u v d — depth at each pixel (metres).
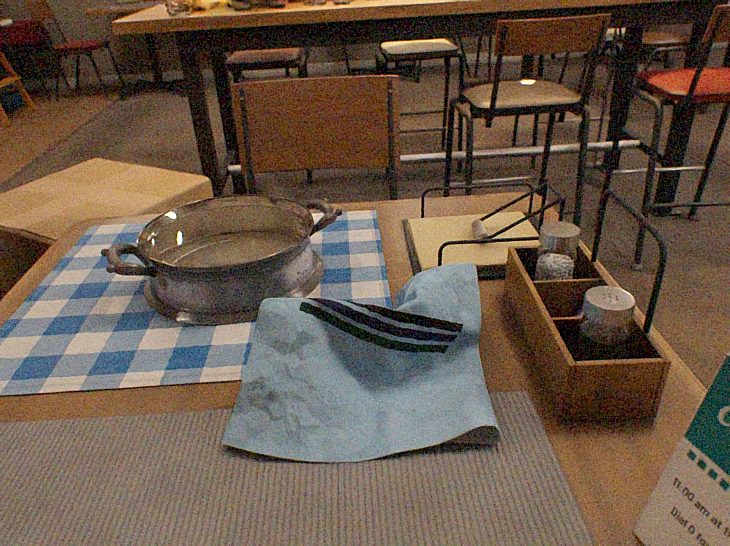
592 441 0.481
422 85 5.115
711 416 0.351
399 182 3.104
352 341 0.526
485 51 5.785
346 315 0.519
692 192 2.773
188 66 2.217
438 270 0.589
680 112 2.365
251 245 0.806
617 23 2.148
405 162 2.733
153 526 0.429
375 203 0.947
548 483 0.443
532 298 0.569
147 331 0.654
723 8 1.678
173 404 0.548
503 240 0.689
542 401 0.525
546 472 0.452
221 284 0.645
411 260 0.757
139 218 0.940
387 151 1.327
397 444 0.477
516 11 2.118
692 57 2.262
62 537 0.425
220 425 0.516
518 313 0.625
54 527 0.433
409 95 4.818
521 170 3.155
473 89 2.062
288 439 0.480
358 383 0.534
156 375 0.584
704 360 1.708
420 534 0.411
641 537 0.399
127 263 0.651
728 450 0.341
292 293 0.690
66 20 5.532
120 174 1.838
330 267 0.761
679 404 0.513
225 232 0.829
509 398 0.526
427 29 2.140
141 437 0.509
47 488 0.465
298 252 0.688
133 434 0.512
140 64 5.751
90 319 0.681
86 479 0.471
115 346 0.632
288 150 1.342
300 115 1.321
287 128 1.328
